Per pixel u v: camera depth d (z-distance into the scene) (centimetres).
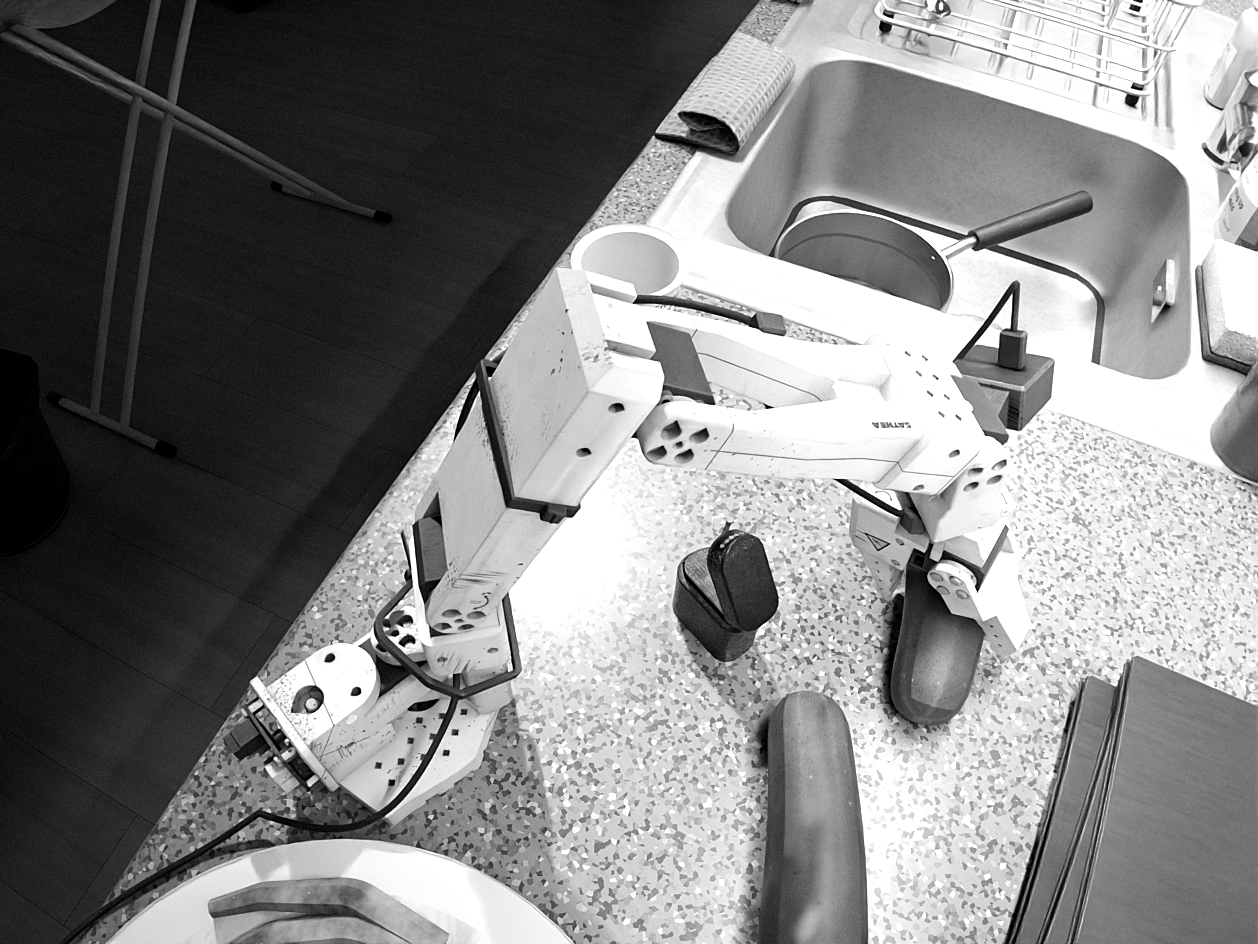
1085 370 59.1
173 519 156.8
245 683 139.0
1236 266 61.5
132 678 138.4
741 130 71.2
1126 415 56.8
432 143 227.6
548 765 42.6
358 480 163.3
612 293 27.1
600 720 44.0
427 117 235.0
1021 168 84.4
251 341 183.6
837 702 44.9
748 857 40.2
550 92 243.9
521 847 40.2
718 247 65.0
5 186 216.5
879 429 30.2
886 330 60.5
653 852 40.3
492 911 36.0
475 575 30.7
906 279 83.8
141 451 165.6
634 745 43.3
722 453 28.1
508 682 39.4
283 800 40.9
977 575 39.3
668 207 67.5
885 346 32.6
